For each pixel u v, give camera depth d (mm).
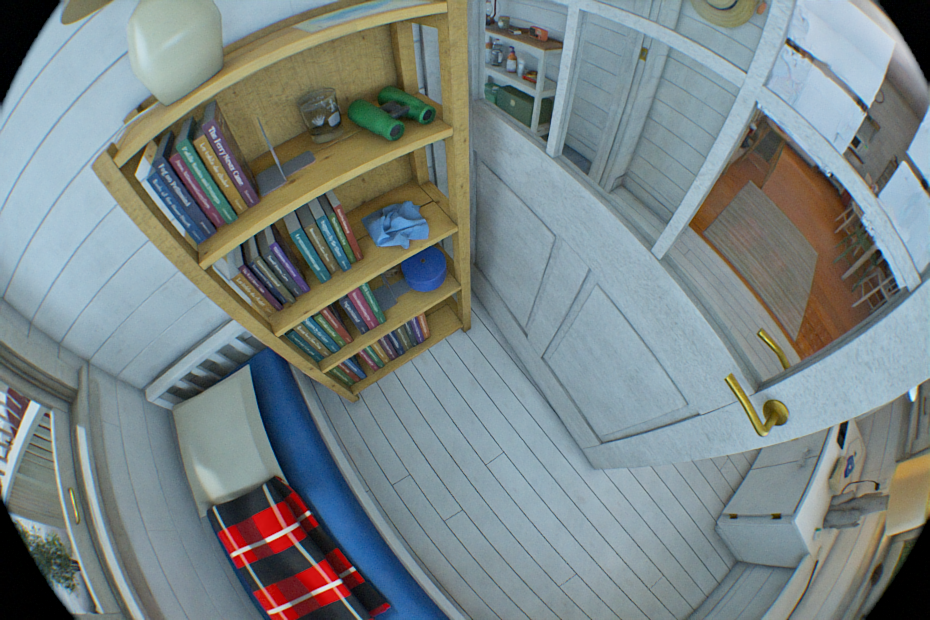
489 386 1334
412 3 357
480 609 859
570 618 811
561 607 845
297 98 533
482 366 1378
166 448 703
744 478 1026
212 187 397
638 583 860
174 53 184
